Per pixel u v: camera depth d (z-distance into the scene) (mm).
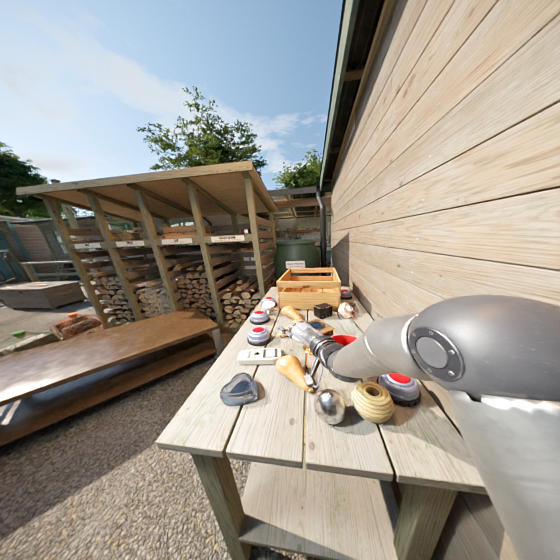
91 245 1854
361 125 919
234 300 1928
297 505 573
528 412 79
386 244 669
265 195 1883
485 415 88
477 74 296
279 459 316
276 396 439
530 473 75
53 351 1187
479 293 305
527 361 82
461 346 98
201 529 648
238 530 513
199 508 699
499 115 263
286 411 400
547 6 209
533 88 223
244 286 1977
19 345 1430
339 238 1722
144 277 2286
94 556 602
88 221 5181
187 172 1383
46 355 1146
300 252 1893
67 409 1009
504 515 83
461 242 337
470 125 310
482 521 314
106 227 1791
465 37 315
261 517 552
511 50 246
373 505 565
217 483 428
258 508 571
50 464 865
